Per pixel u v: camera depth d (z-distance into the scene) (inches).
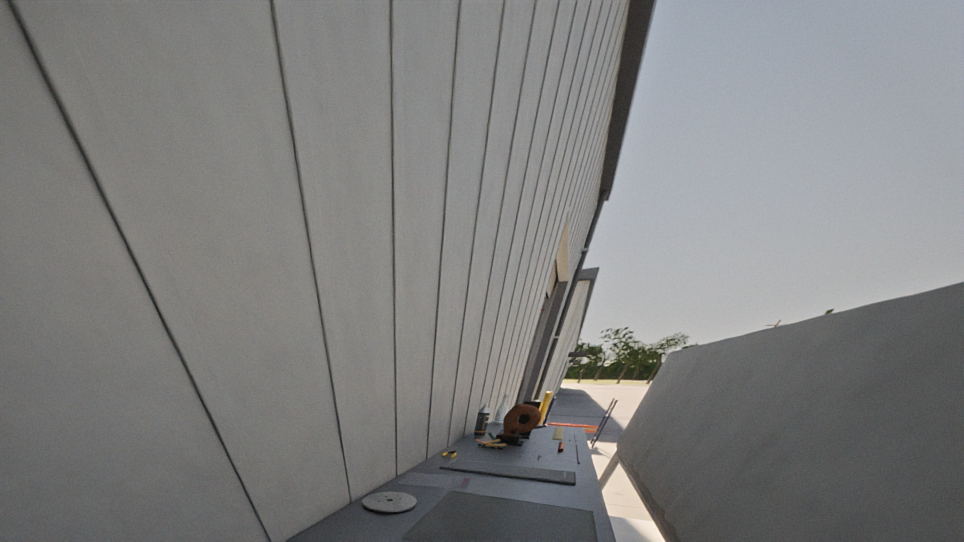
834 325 20.37
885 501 13.66
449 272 34.34
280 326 17.81
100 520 13.27
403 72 19.37
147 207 11.26
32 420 10.55
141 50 9.90
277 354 18.27
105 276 10.91
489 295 48.75
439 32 20.89
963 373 12.76
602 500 33.20
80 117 9.16
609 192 133.11
